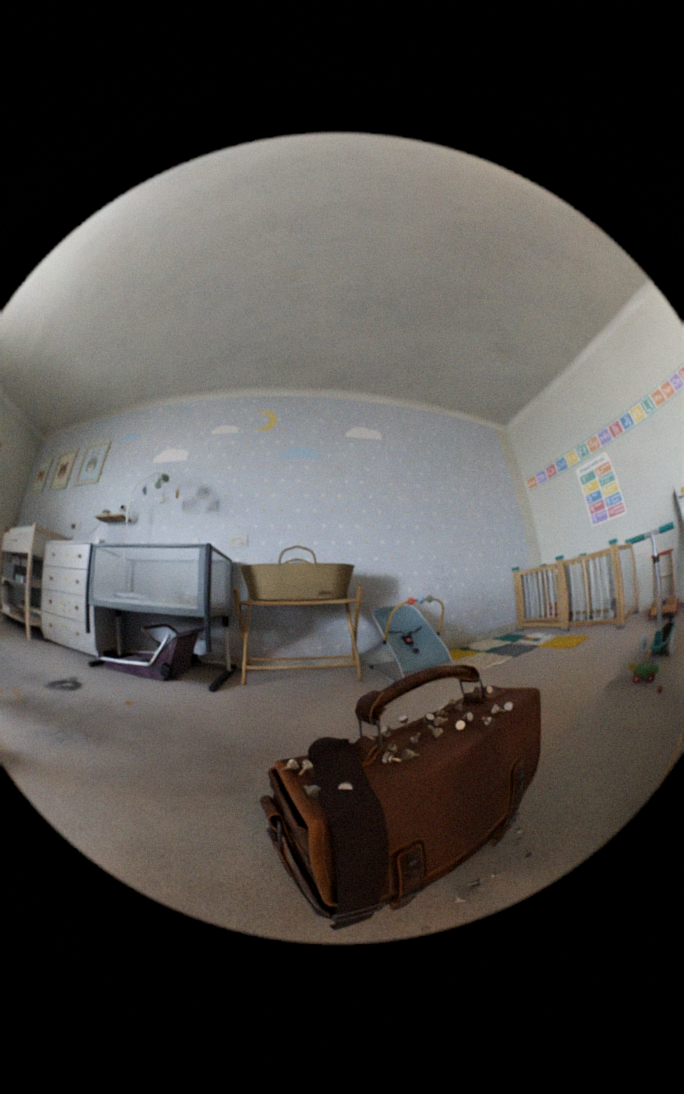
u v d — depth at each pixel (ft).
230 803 1.003
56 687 1.534
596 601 4.778
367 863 0.244
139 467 5.960
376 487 6.985
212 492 6.179
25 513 4.482
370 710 0.673
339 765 0.555
